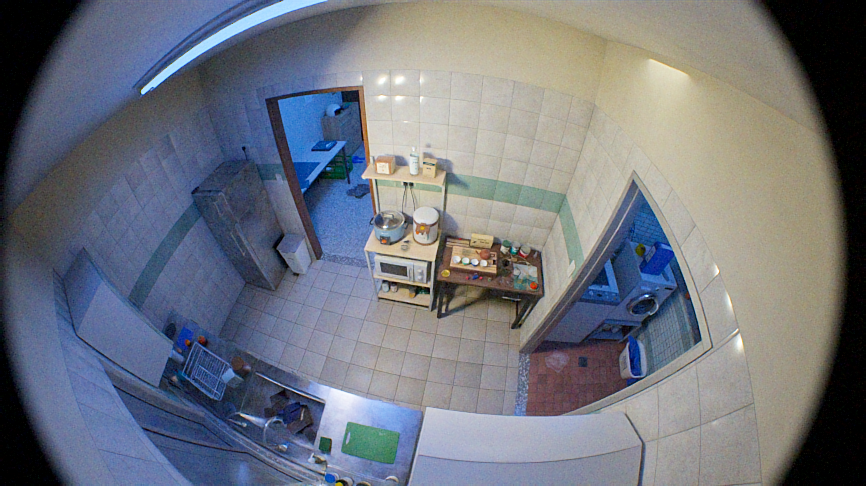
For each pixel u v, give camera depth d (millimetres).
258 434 1190
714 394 271
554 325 1972
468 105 1545
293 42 1273
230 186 1891
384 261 2339
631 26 352
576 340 2391
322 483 884
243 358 1534
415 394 2229
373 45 1300
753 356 173
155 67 373
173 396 868
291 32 1205
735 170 279
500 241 2413
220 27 366
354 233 3538
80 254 557
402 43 1273
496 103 1487
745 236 263
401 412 1396
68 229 453
